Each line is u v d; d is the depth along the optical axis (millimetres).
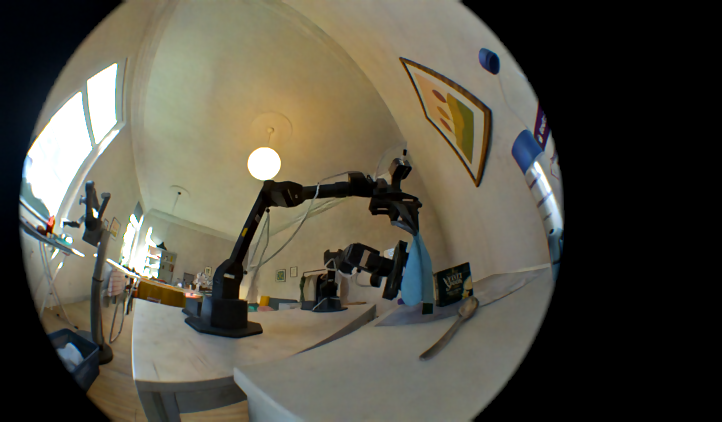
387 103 1353
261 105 1854
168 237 4781
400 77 491
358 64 1057
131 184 2424
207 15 513
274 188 443
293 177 3294
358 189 418
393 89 767
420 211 2193
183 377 72
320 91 1648
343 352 144
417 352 86
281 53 1174
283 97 1752
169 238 4799
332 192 443
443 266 1597
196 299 399
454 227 912
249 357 167
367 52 573
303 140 2437
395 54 328
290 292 4124
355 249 351
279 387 74
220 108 1821
